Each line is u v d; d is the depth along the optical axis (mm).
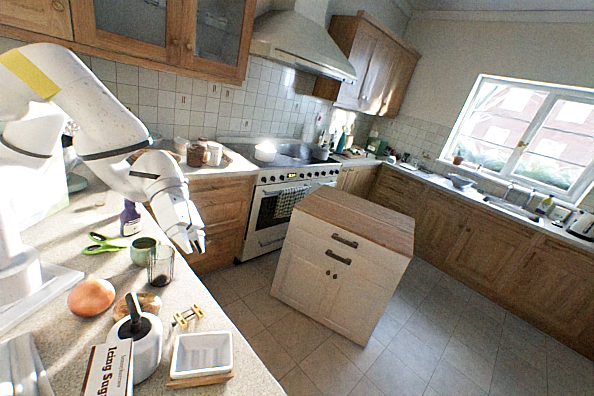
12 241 533
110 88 1490
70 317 574
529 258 2307
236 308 1793
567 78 2406
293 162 2095
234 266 2167
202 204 1605
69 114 441
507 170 2904
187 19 1334
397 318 2082
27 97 421
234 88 2024
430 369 1731
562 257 2165
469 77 2894
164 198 483
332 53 2022
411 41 3248
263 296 1951
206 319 648
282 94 2377
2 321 521
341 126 3246
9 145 536
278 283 1910
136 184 513
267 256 2394
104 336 554
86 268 698
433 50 3097
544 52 2482
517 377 1857
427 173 3062
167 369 526
